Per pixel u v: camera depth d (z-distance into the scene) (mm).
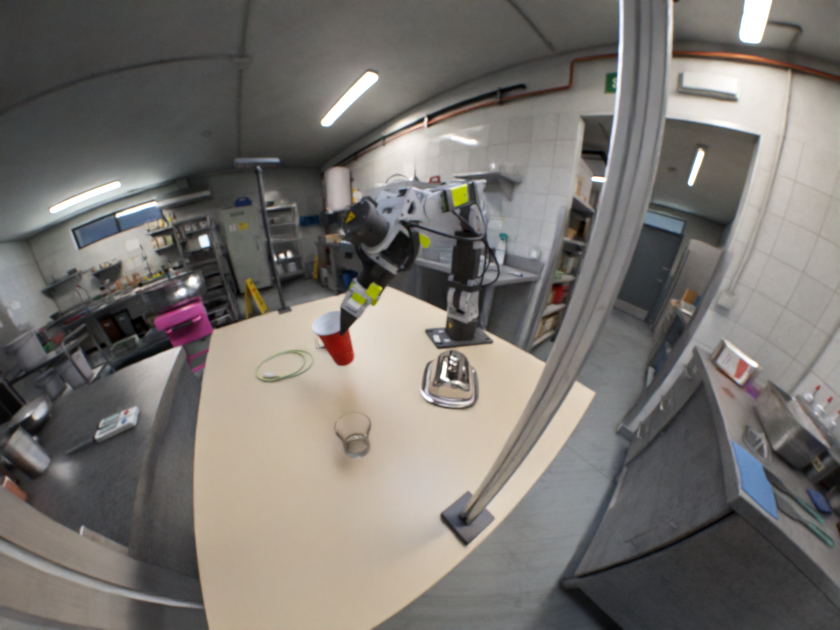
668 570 288
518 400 494
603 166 2071
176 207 2744
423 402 491
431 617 651
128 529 172
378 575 232
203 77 651
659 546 329
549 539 863
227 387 518
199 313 1268
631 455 959
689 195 1529
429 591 737
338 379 552
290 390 515
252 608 180
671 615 251
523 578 740
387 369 587
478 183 390
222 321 1615
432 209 340
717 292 585
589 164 2196
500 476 192
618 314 3847
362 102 1528
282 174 3586
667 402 849
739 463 208
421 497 321
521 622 594
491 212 1632
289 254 4343
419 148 1870
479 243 519
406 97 1450
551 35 442
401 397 503
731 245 442
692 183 1226
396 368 591
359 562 244
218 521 262
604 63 436
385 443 404
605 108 615
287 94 1196
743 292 460
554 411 128
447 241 1857
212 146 1782
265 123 1636
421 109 1588
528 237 1476
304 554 246
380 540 269
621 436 1320
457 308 644
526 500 1047
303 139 2321
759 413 283
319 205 4409
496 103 1083
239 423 425
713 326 651
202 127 1286
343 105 1474
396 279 1963
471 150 1472
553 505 1003
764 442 216
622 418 1474
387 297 1063
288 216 4174
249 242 3684
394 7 434
